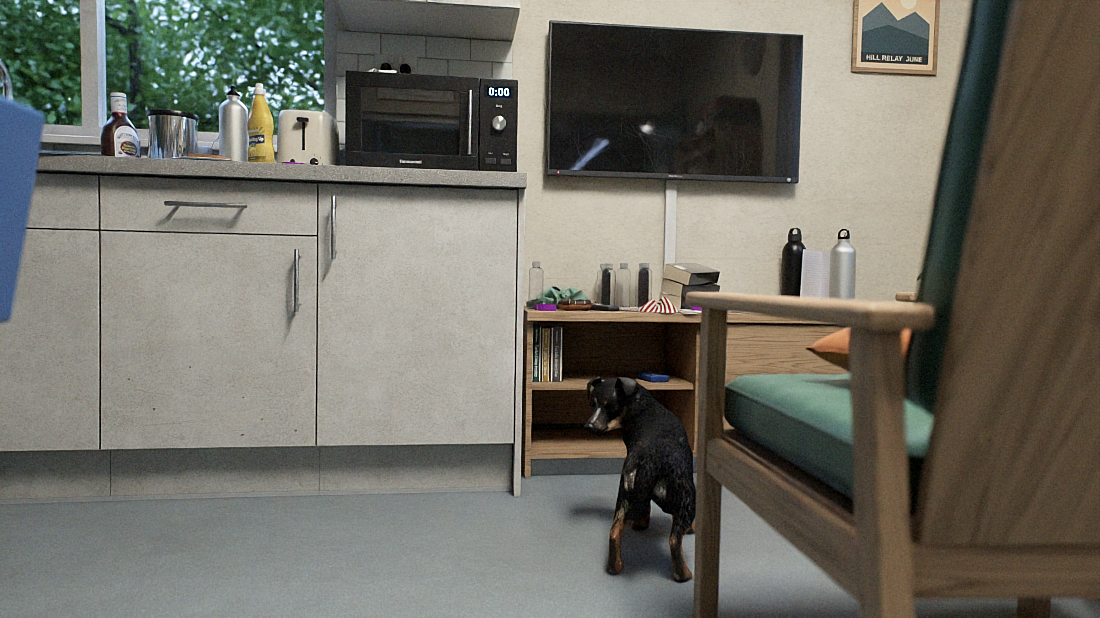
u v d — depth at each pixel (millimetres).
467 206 2150
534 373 2470
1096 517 794
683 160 2754
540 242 2765
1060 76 666
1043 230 703
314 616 1416
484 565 1673
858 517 796
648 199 2811
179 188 2051
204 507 2063
